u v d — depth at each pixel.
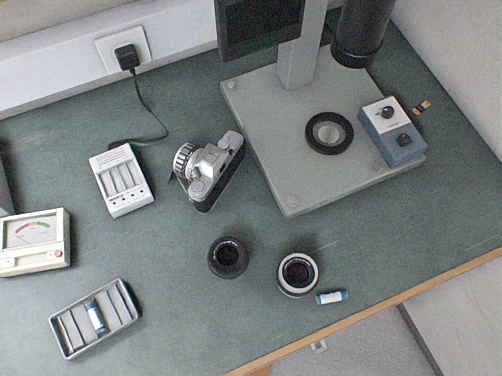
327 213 0.779
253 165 0.820
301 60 0.788
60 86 0.796
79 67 0.776
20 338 0.695
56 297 0.722
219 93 0.889
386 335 1.513
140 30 0.749
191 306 0.714
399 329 1.521
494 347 1.073
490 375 1.139
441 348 1.348
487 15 0.726
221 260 0.695
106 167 0.790
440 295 1.229
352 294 0.720
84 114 0.870
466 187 0.798
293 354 1.490
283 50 0.789
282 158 0.794
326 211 0.780
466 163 0.818
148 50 0.795
